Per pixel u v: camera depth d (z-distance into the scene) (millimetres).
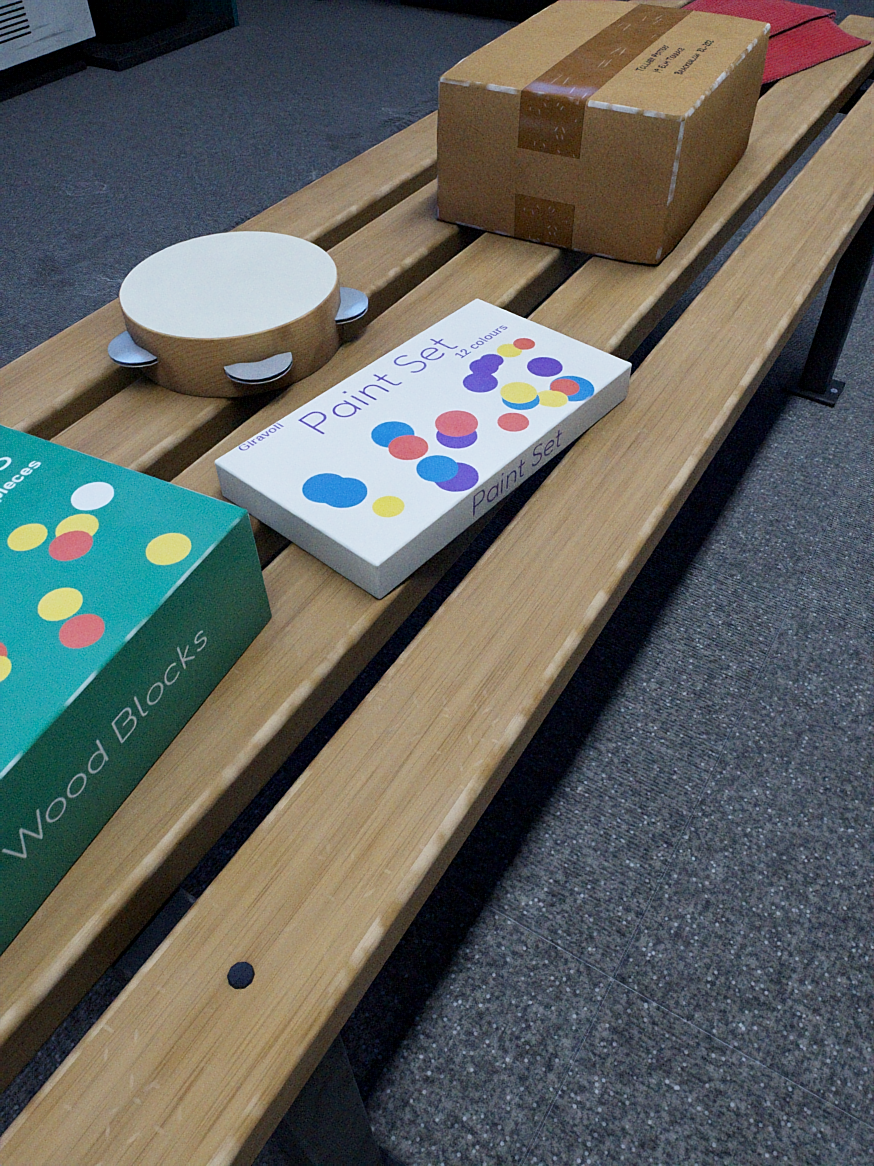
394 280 656
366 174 776
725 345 580
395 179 768
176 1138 274
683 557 1076
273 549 491
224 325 525
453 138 654
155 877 342
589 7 750
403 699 389
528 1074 689
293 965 311
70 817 326
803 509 1132
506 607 425
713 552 1081
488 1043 705
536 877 801
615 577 439
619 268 652
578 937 763
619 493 480
